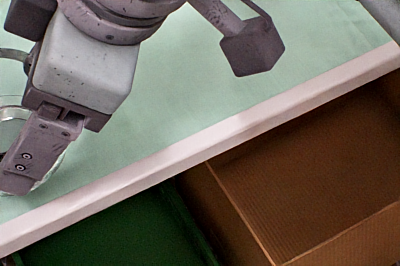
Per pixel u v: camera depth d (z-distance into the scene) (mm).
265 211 1463
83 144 656
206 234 1432
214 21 470
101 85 464
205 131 662
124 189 644
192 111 670
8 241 620
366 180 1490
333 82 684
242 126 665
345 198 1474
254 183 1488
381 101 1568
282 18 714
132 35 470
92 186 640
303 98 677
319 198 1474
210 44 701
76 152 653
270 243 1434
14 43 702
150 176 648
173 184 1492
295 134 1535
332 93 690
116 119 667
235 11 717
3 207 631
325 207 1466
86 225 1450
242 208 1465
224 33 474
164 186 1395
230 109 671
